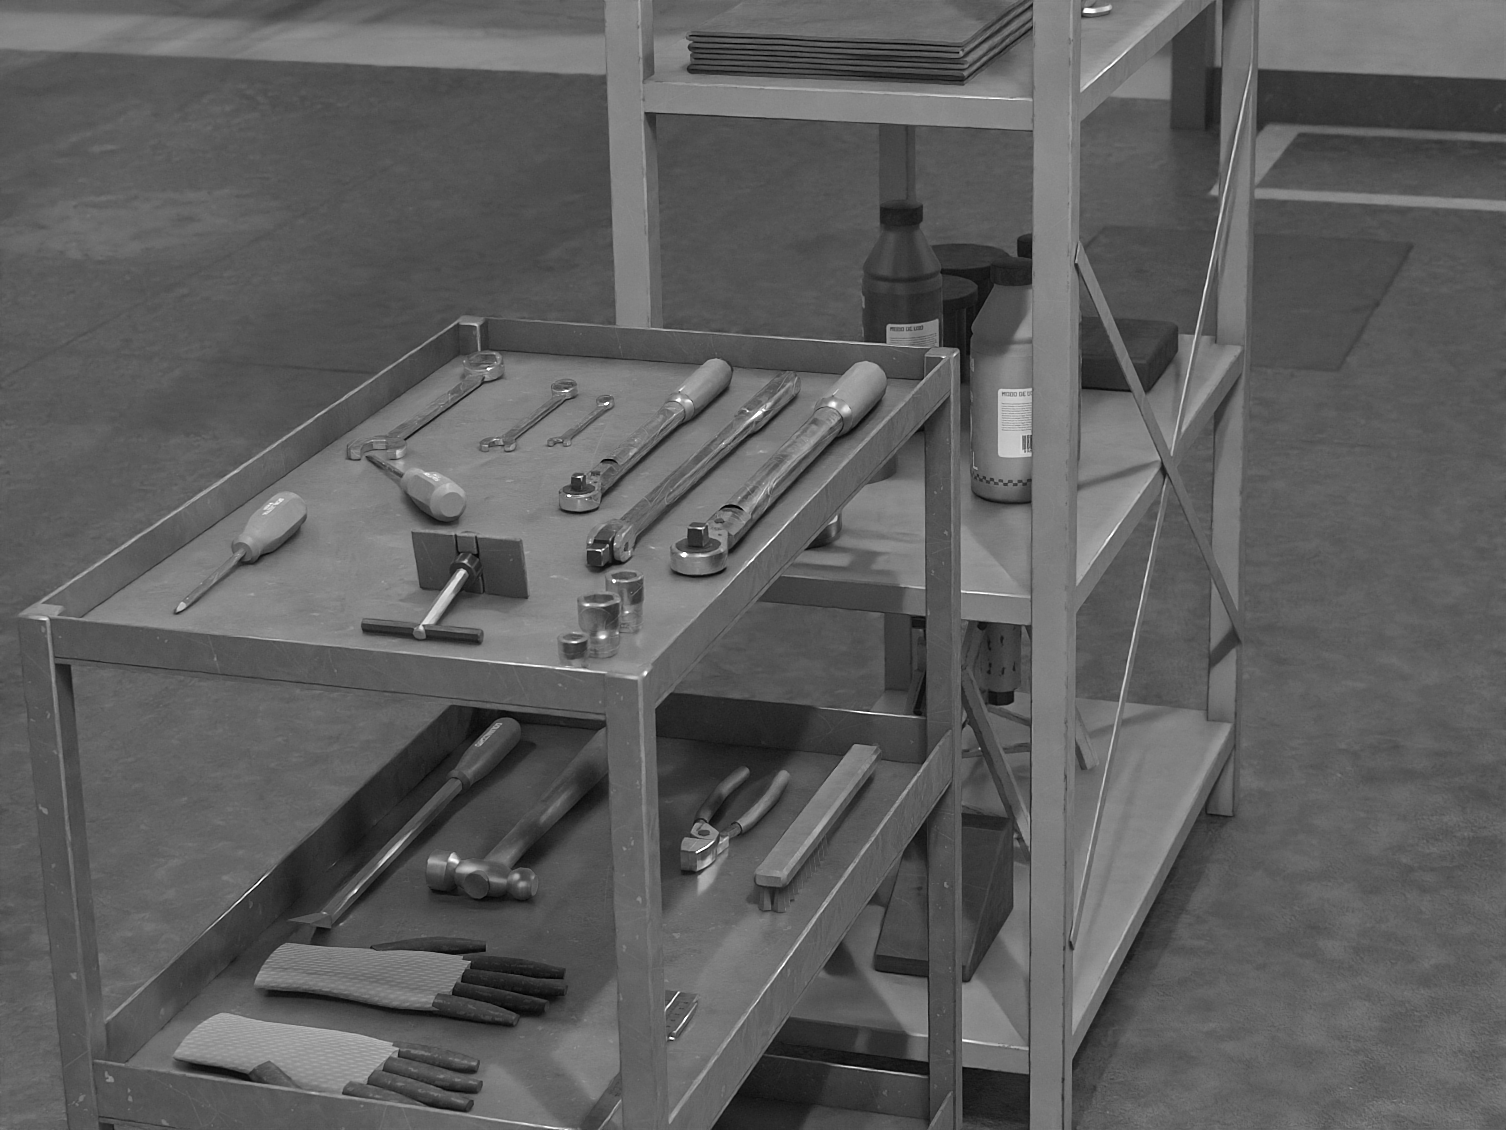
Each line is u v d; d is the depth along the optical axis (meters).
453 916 2.835
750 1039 2.570
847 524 3.380
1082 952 3.523
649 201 3.176
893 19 3.178
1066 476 3.125
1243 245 3.899
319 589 2.527
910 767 3.106
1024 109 3.029
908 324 3.612
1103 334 3.848
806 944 2.690
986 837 3.552
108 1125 2.543
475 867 2.862
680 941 2.781
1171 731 4.070
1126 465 3.534
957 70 3.077
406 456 2.823
